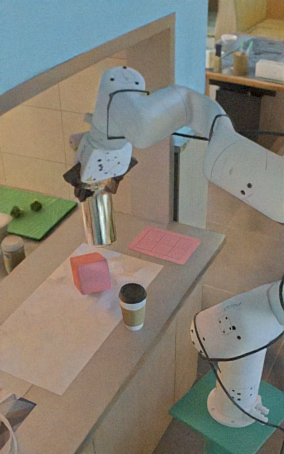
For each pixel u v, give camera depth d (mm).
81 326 1370
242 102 3654
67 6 895
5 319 1390
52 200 1950
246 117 3717
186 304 2045
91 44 1007
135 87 848
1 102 836
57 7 872
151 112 828
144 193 1645
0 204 1941
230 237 3323
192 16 1364
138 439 2014
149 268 1533
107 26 1032
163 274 1514
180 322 2045
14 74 843
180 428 2332
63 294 1457
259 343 948
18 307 1422
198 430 1240
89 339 1337
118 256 1573
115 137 926
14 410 1184
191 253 1579
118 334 1350
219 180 801
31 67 875
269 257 3182
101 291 1464
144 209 1685
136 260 1559
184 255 1572
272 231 3376
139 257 1571
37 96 1746
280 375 2538
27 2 800
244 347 946
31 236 1788
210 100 852
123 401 1750
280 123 4284
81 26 955
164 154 1525
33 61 873
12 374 1258
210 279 3034
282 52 3806
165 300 1438
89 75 1613
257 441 1216
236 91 4059
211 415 1265
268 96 3715
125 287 1306
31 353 1305
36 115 1801
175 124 866
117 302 1432
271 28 5610
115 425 1749
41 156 1912
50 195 2016
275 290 935
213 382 1338
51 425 1157
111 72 848
